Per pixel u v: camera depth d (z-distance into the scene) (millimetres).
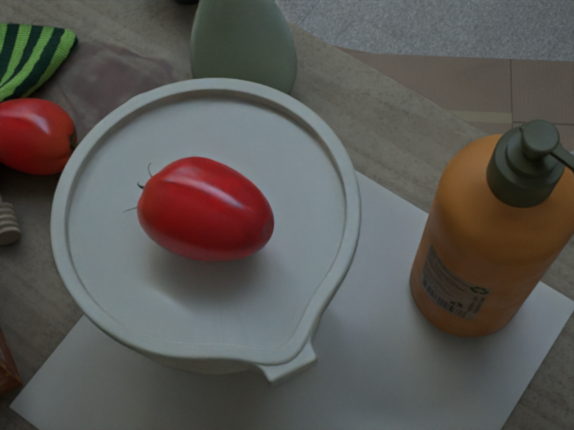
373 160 729
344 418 650
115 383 665
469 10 1857
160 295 540
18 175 734
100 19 790
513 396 652
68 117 707
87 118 752
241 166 573
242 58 657
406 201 713
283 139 579
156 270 546
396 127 739
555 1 1858
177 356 515
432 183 719
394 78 1783
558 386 654
